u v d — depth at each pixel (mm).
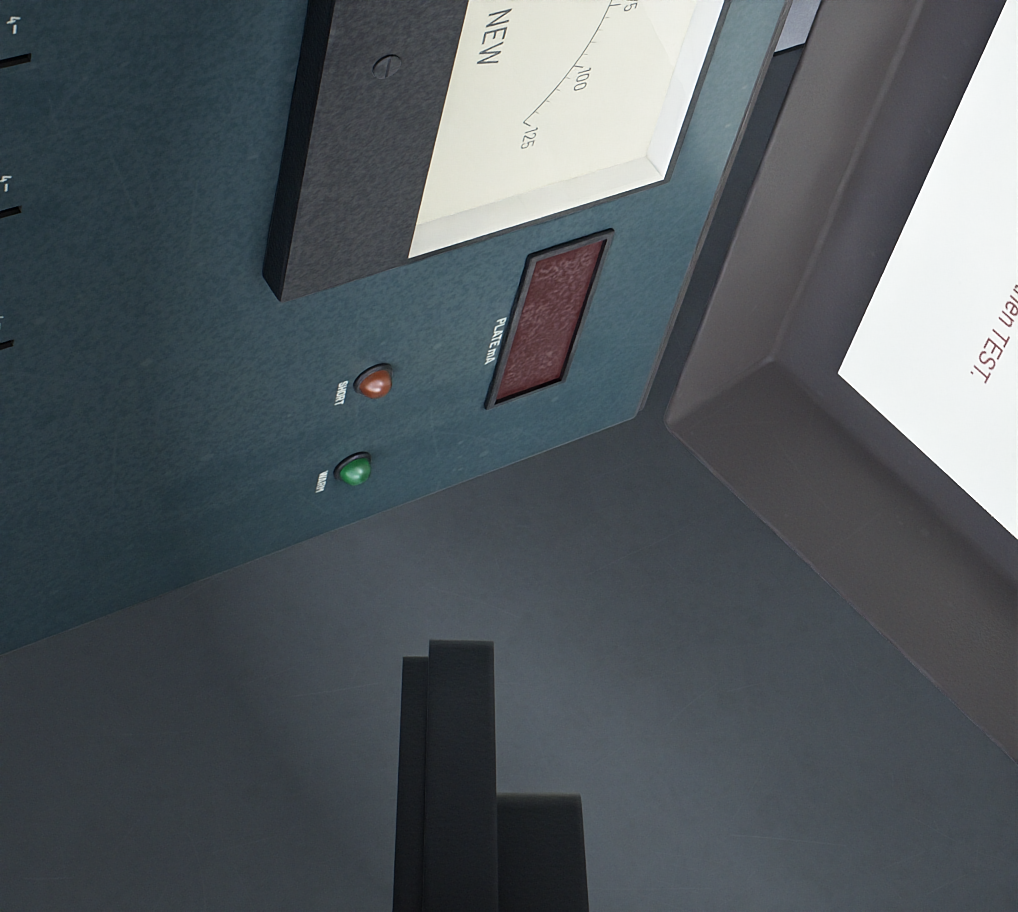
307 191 486
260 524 592
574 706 824
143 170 465
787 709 857
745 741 841
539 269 580
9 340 482
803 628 883
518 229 545
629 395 658
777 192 616
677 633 861
